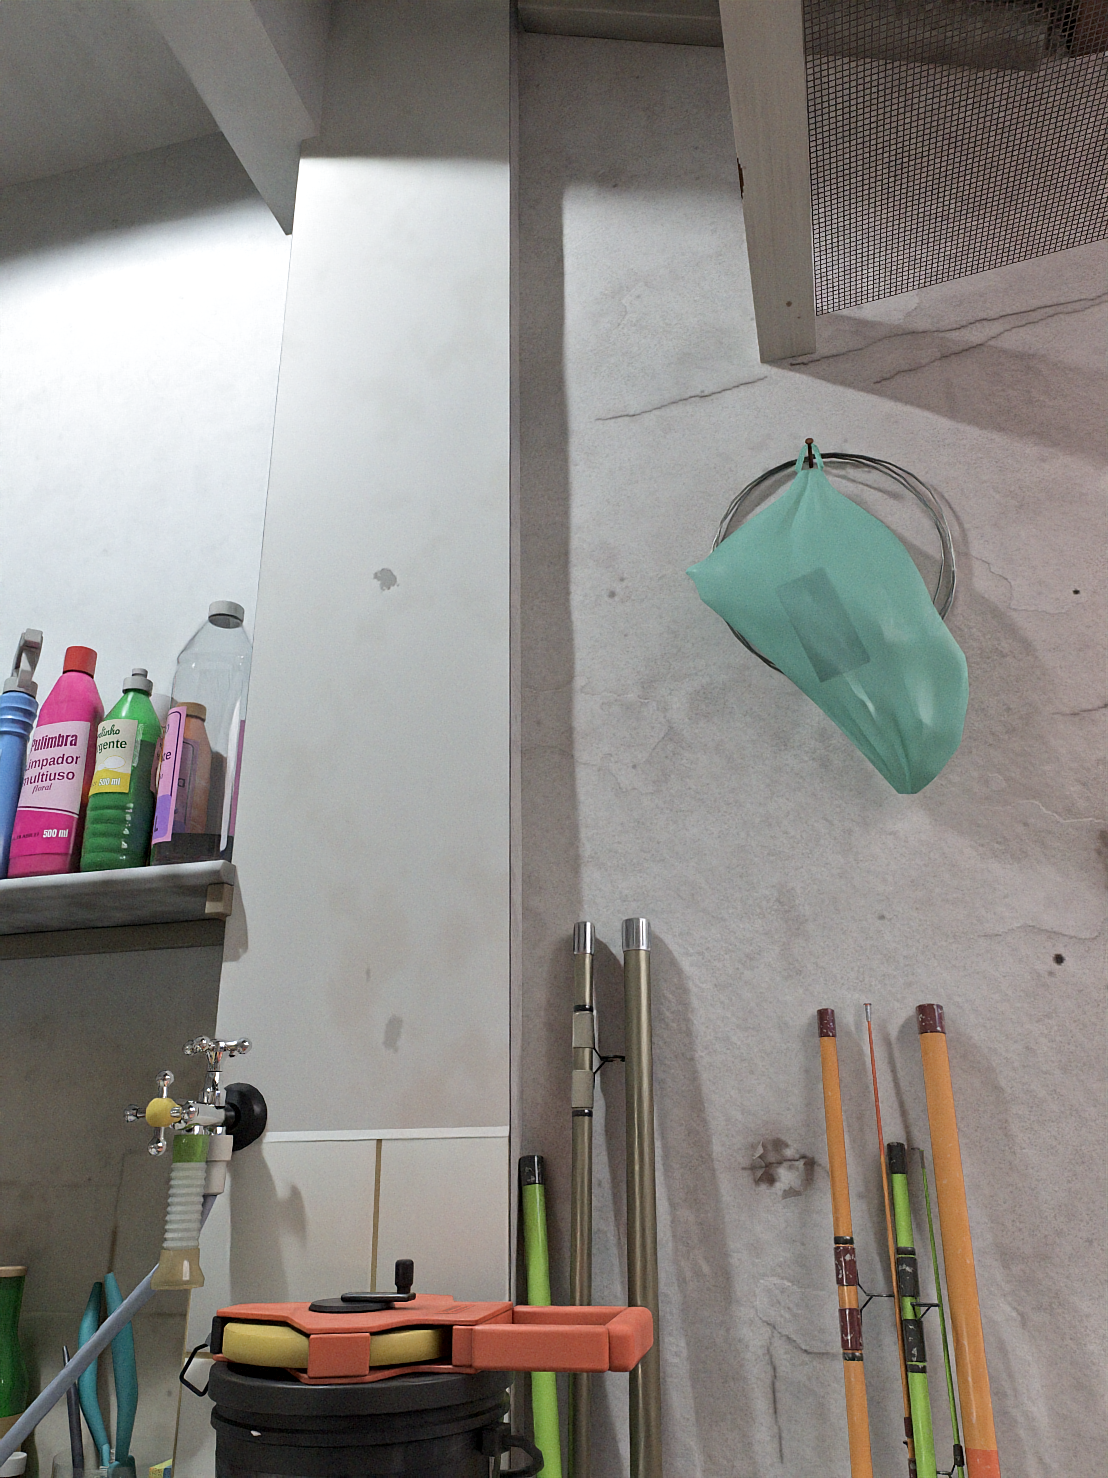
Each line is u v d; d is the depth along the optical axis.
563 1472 0.857
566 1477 0.855
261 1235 0.940
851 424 1.128
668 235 1.279
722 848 1.003
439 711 1.085
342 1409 0.668
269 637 1.170
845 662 0.980
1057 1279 0.821
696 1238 0.893
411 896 1.022
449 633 1.115
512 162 1.349
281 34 1.355
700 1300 0.876
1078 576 1.009
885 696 0.964
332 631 1.152
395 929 1.014
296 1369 0.707
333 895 1.043
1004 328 1.123
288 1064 0.994
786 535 1.063
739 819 1.009
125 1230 1.121
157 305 1.613
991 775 0.965
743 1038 0.939
